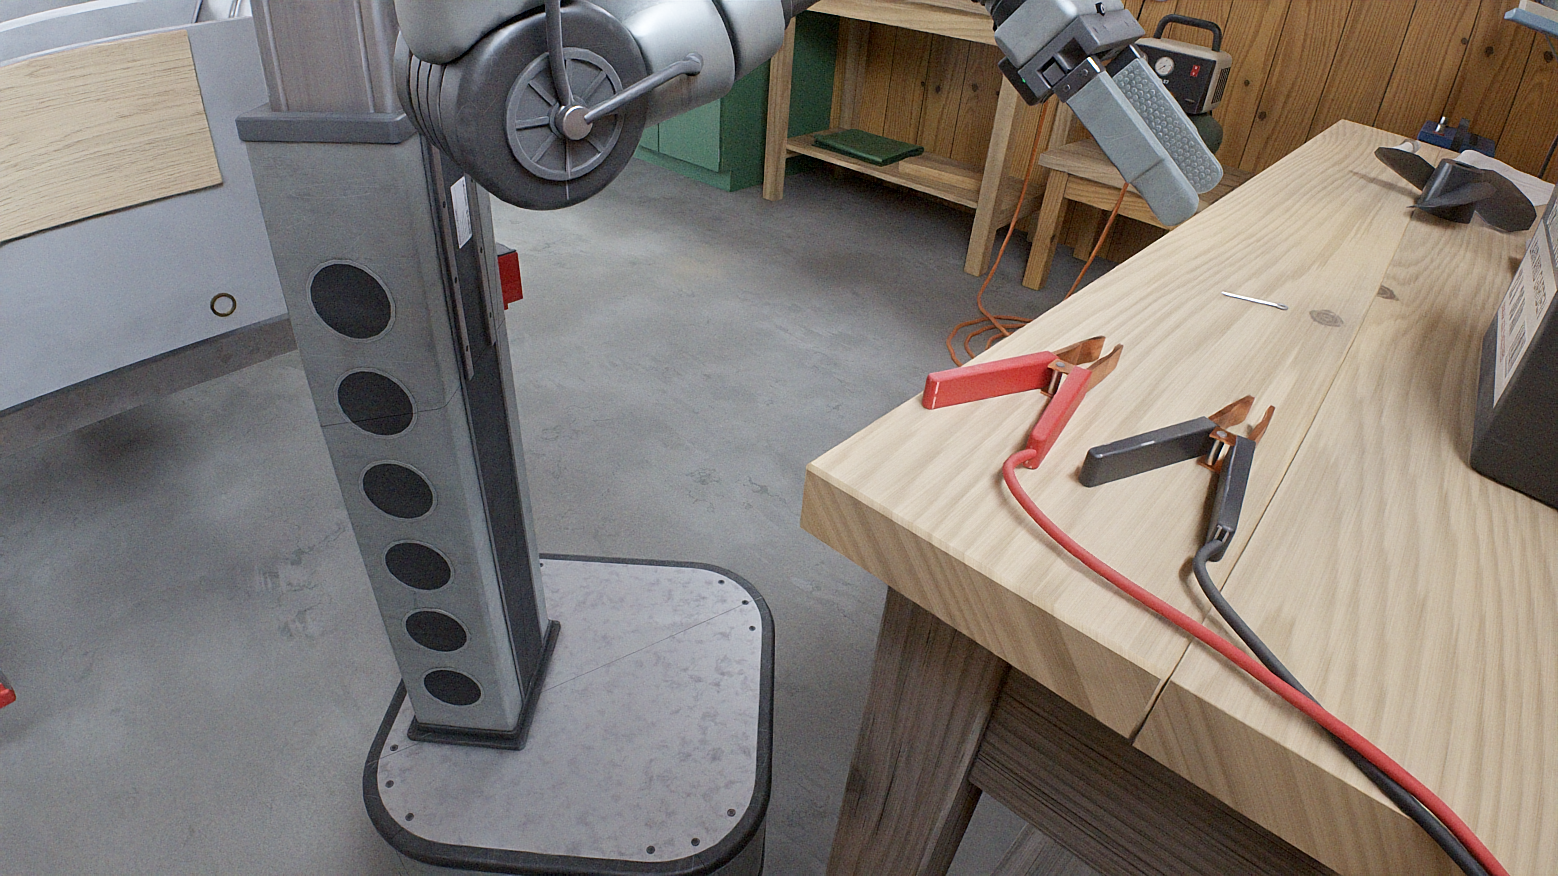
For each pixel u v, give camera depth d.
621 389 1.930
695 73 0.379
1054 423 0.317
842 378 2.044
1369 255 0.578
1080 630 0.249
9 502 1.426
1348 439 0.352
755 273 2.560
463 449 0.647
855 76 3.205
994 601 0.270
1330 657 0.241
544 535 1.489
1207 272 0.513
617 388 1.933
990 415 0.348
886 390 2.009
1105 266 2.823
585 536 1.495
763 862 0.925
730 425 1.833
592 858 0.749
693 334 2.188
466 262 0.625
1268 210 0.648
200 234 0.943
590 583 1.050
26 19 1.772
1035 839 0.811
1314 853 0.218
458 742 0.835
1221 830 0.285
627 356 2.064
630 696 0.909
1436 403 0.388
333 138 0.485
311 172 0.499
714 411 1.877
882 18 2.529
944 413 0.347
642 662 0.950
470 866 0.736
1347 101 2.173
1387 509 0.309
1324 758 0.209
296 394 1.819
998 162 2.448
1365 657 0.242
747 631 1.001
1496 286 0.554
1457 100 1.973
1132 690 0.244
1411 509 0.310
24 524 1.382
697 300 2.367
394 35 0.479
